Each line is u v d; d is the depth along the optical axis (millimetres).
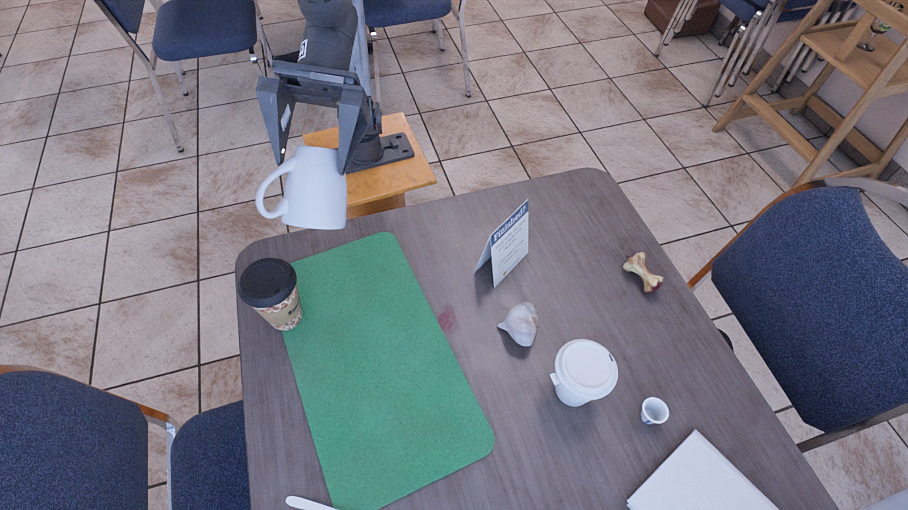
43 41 2598
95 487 724
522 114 2262
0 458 600
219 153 2091
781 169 2071
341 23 580
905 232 1878
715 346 772
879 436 1416
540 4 2857
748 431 694
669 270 857
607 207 942
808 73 2218
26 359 1530
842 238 821
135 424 862
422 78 2417
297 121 2218
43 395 699
